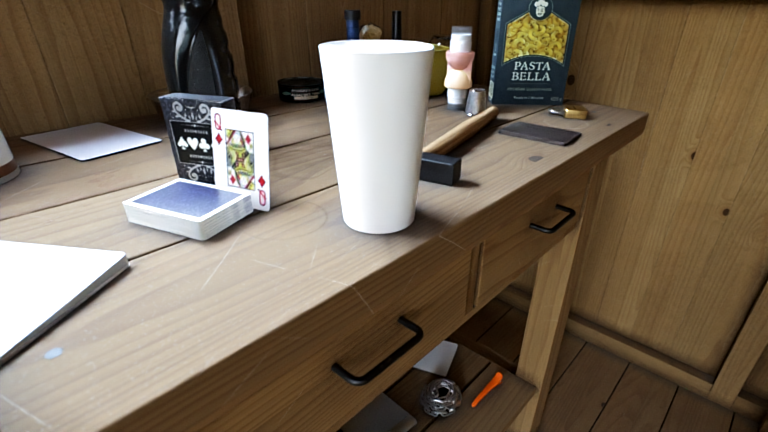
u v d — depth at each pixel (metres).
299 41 0.919
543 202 0.657
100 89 0.685
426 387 1.023
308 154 0.547
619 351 1.449
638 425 1.225
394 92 0.305
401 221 0.369
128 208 0.374
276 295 0.293
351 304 0.311
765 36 0.970
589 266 1.455
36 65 0.621
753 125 1.038
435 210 0.412
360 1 1.002
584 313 1.532
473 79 1.448
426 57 0.309
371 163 0.332
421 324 0.496
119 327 0.263
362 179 0.342
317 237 0.363
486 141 0.608
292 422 0.379
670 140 1.165
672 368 1.347
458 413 0.991
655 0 1.077
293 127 0.654
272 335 0.263
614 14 1.146
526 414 1.121
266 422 0.353
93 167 0.496
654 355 1.383
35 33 0.609
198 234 0.354
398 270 0.342
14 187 0.443
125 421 0.209
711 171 1.127
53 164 0.502
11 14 0.586
